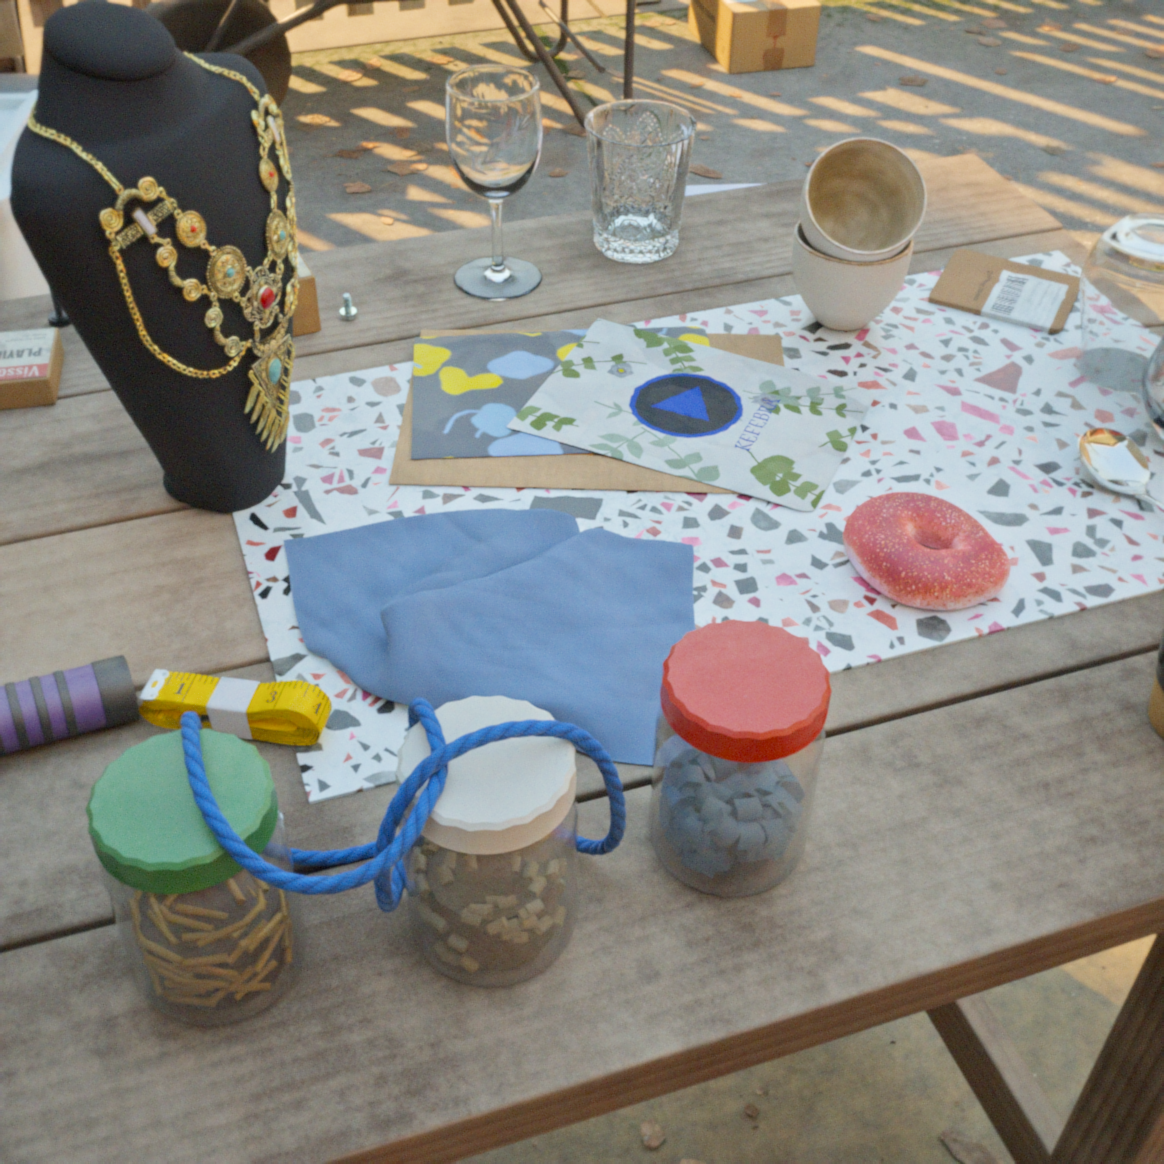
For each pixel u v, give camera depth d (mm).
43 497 889
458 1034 615
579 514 879
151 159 721
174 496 884
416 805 557
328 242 2784
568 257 1124
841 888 675
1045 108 3320
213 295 763
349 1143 577
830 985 636
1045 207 2942
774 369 998
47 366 958
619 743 734
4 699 710
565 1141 1418
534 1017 622
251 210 775
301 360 1008
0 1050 605
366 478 903
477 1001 627
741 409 960
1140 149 3162
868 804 714
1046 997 1548
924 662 790
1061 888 677
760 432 941
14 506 882
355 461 917
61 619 806
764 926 659
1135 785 725
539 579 793
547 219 1171
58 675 725
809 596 826
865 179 1019
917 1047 1501
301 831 696
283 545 853
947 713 761
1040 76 3463
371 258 1119
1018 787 723
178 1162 570
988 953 651
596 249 1134
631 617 799
